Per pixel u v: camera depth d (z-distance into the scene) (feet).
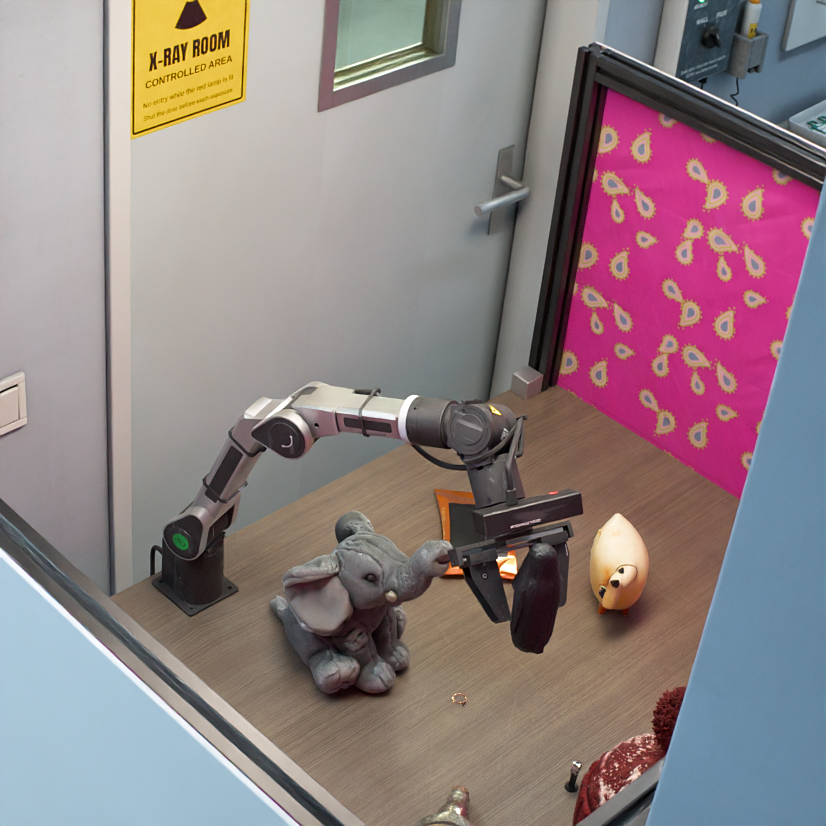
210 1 7.234
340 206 8.590
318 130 8.175
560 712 7.183
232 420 8.839
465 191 9.302
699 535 8.217
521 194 9.312
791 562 2.814
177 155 7.575
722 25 9.425
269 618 7.545
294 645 7.227
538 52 9.138
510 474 5.985
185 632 7.435
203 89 7.478
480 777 6.854
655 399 8.666
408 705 7.164
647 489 8.489
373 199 8.755
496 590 6.143
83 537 7.923
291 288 8.641
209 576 7.481
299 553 7.918
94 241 7.015
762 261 7.785
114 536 8.036
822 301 2.559
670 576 7.954
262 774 4.167
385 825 6.616
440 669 7.353
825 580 2.770
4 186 6.511
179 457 8.676
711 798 3.195
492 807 6.726
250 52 7.572
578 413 8.985
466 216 9.429
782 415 2.708
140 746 4.524
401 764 6.887
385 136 8.564
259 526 8.057
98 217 6.962
